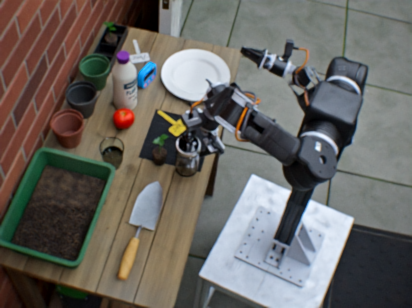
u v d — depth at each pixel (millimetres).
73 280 1453
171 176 1669
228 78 1886
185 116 1502
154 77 1893
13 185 1557
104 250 1512
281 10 3444
